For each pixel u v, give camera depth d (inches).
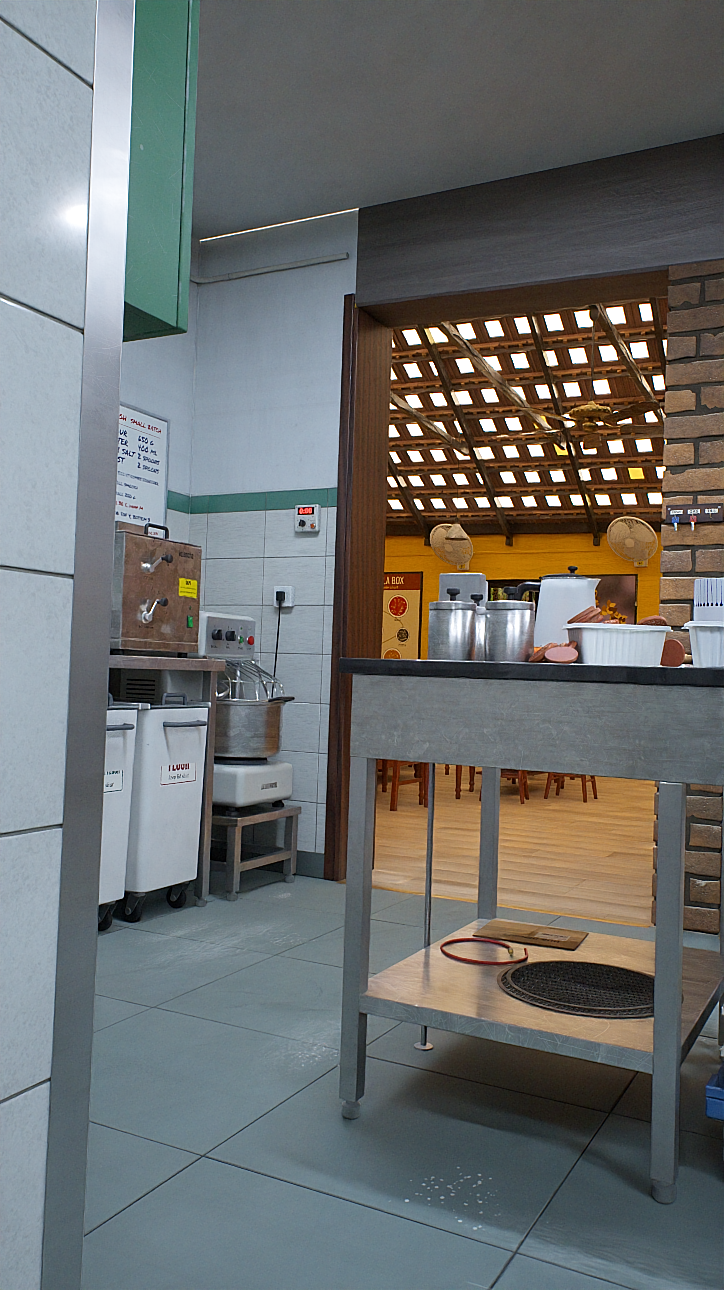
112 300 34.57
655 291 153.15
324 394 168.89
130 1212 62.82
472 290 157.38
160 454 172.18
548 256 151.75
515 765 71.70
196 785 140.18
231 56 127.21
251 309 176.36
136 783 131.64
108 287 34.38
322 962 117.54
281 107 138.18
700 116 137.06
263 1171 68.37
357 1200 65.06
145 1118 75.76
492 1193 66.58
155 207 36.99
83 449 33.45
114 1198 64.36
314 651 167.40
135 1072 84.16
